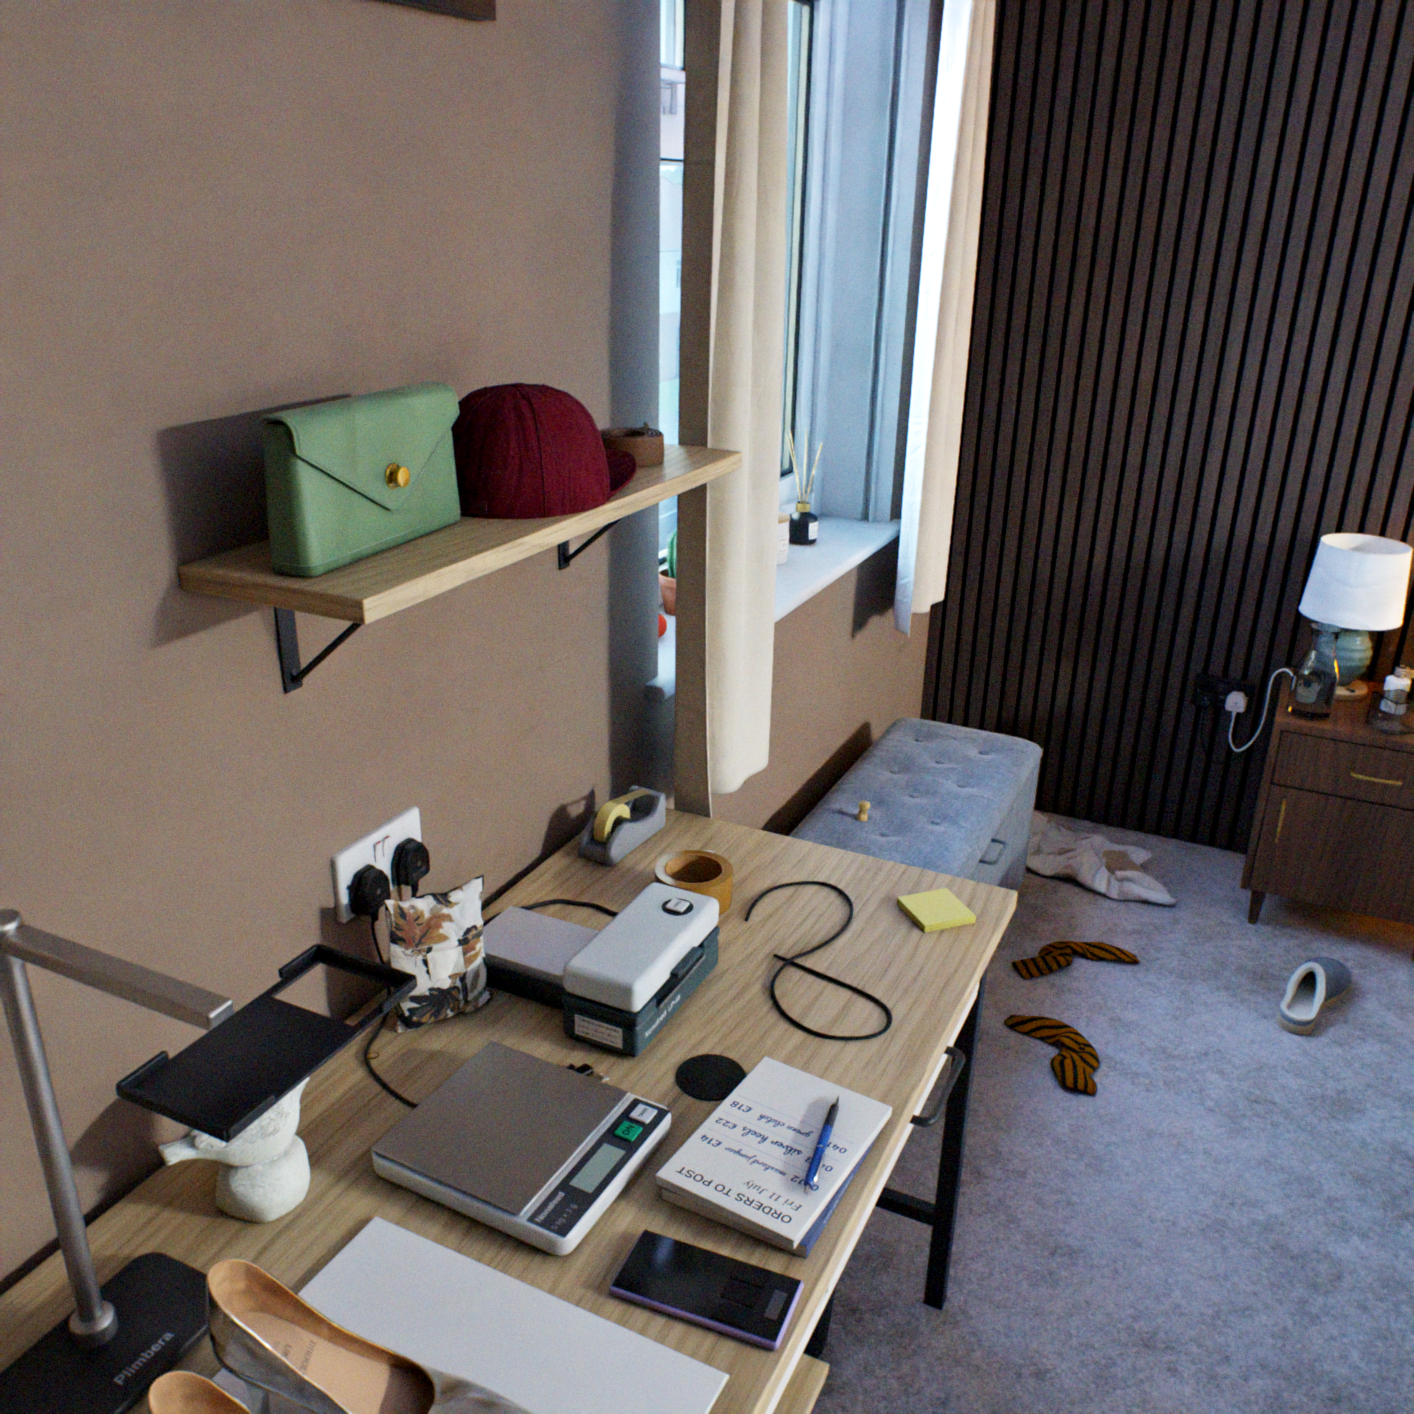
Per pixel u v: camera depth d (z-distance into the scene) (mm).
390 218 1277
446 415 1220
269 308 1155
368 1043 1380
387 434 1139
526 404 1293
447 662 1508
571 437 1309
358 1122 1268
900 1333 1942
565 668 1765
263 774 1261
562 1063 1360
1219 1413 1824
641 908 1472
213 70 1052
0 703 983
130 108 989
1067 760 3524
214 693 1182
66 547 1010
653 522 1924
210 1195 1172
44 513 987
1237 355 2988
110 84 969
